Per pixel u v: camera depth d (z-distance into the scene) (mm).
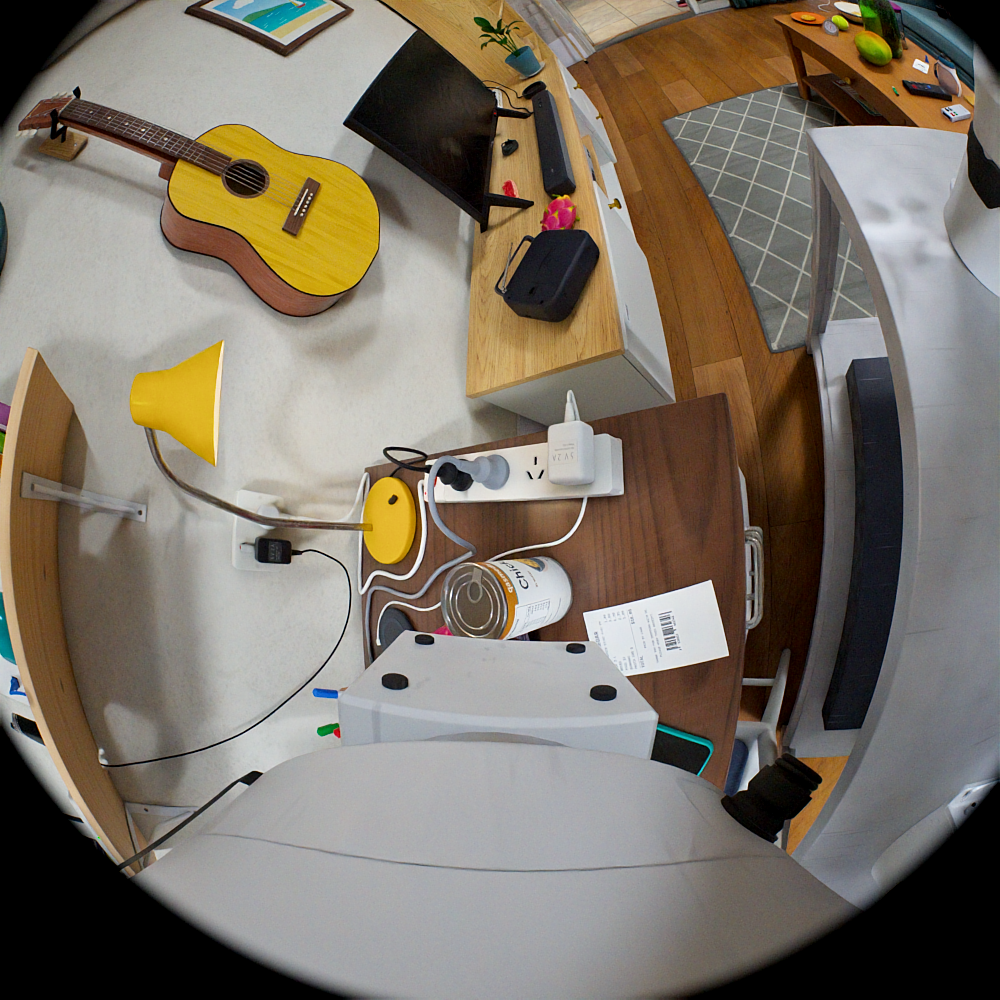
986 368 136
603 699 65
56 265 191
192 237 376
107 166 228
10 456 85
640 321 803
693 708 246
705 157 1117
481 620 282
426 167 686
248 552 423
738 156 1026
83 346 257
